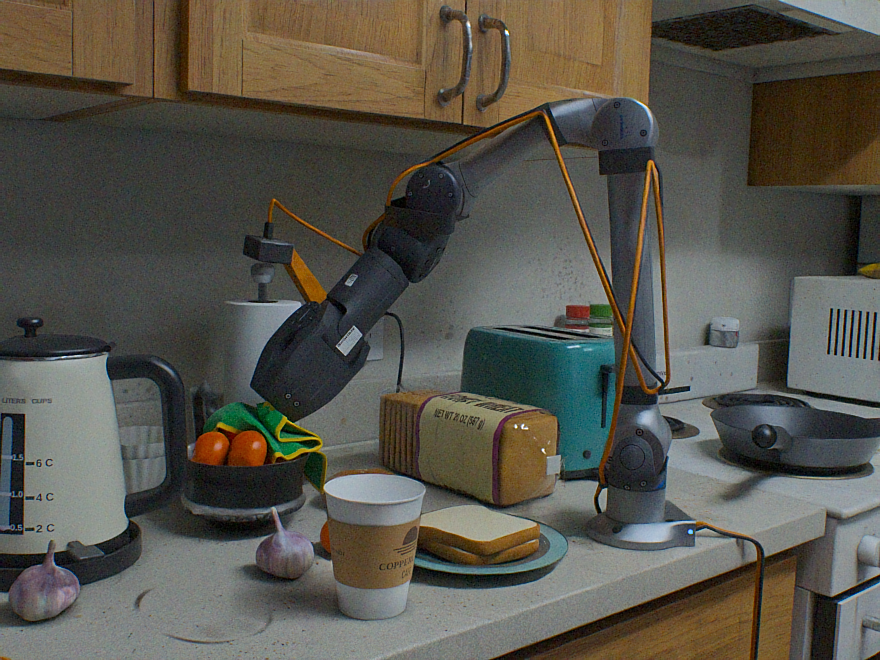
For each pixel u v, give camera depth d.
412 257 1.087
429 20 1.088
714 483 1.301
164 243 1.259
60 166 1.162
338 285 1.083
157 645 0.752
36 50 0.816
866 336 1.932
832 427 1.518
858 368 1.949
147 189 1.237
